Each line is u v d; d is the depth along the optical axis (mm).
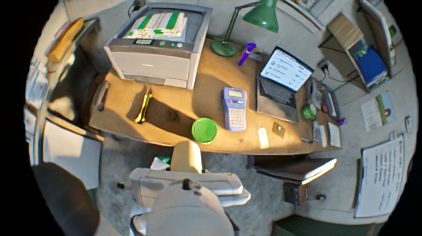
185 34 400
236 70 673
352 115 797
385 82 329
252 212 1080
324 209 778
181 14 382
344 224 391
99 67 906
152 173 178
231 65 675
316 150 679
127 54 314
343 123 831
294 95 745
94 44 588
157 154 1039
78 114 731
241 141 539
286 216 1147
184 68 405
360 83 683
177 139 463
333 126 860
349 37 310
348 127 834
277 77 667
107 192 698
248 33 689
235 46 751
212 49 670
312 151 663
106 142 880
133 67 383
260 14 283
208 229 60
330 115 861
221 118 548
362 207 302
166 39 344
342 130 910
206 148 485
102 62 845
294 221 956
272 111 631
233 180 199
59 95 379
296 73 627
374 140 467
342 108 942
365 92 623
